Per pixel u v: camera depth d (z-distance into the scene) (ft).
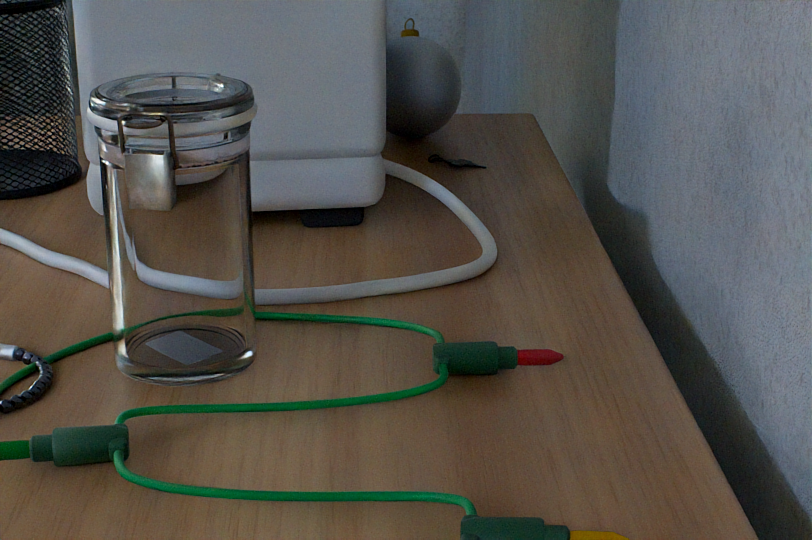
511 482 1.437
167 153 1.519
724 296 1.815
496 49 4.481
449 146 2.652
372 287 1.911
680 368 2.059
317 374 1.681
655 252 2.217
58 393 1.624
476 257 2.074
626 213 2.442
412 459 1.481
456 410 1.593
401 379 1.670
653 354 1.745
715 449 1.867
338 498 1.381
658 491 1.422
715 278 1.858
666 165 2.134
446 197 2.193
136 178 1.528
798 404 1.521
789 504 1.555
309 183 2.108
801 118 1.500
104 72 2.003
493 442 1.520
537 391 1.642
